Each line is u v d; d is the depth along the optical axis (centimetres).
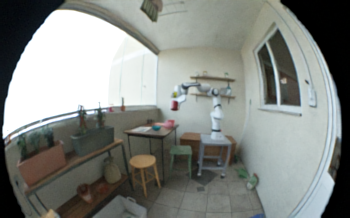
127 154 150.7
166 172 163.8
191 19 84.3
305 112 23.7
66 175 51.0
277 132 73.1
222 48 160.8
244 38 94.2
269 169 79.7
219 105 128.2
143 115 187.1
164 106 238.2
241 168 150.9
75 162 46.4
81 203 49.6
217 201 97.4
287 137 53.3
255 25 42.2
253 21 37.1
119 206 77.2
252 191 96.8
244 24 56.0
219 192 112.0
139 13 63.2
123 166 141.2
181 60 199.1
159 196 111.5
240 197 94.0
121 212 77.1
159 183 125.4
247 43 98.7
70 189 51.3
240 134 199.7
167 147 260.6
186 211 88.5
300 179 22.0
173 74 213.5
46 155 23.0
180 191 121.0
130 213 79.6
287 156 49.7
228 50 157.6
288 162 46.2
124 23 75.3
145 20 84.1
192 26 104.0
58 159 33.2
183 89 115.2
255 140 134.6
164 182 138.9
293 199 20.8
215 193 111.5
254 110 140.0
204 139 141.0
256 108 131.4
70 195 48.7
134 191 115.5
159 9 38.3
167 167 178.8
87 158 57.8
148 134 116.6
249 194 93.6
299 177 24.2
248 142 164.3
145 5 30.3
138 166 100.6
